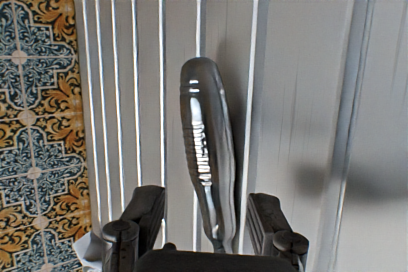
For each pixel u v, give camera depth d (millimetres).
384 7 117
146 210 124
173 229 290
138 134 331
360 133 131
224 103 182
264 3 173
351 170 137
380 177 127
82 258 435
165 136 286
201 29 218
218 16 196
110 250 102
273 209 134
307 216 160
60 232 533
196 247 263
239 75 188
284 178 170
